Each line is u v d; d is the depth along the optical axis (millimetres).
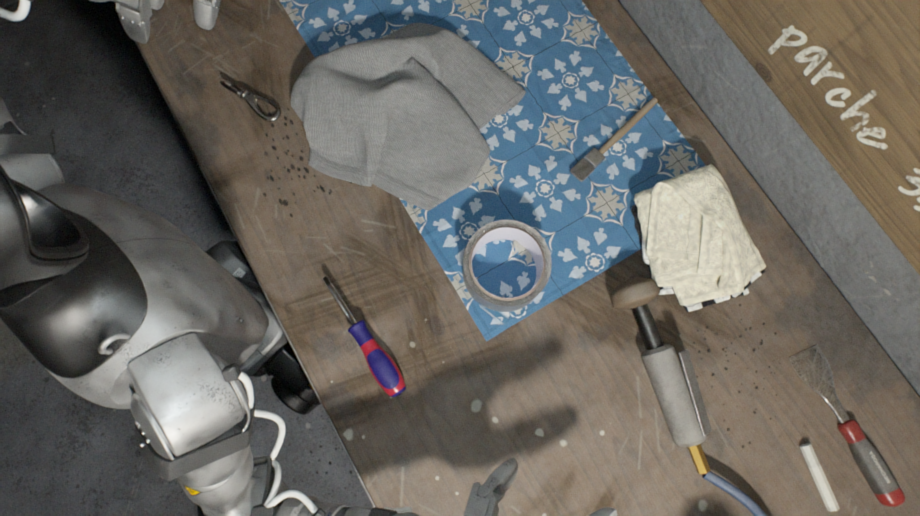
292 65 814
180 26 827
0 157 482
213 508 529
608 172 778
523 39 828
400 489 676
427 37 764
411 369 710
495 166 778
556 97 805
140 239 502
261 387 1532
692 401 663
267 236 751
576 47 826
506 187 769
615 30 835
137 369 446
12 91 1741
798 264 750
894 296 678
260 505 558
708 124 799
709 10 679
